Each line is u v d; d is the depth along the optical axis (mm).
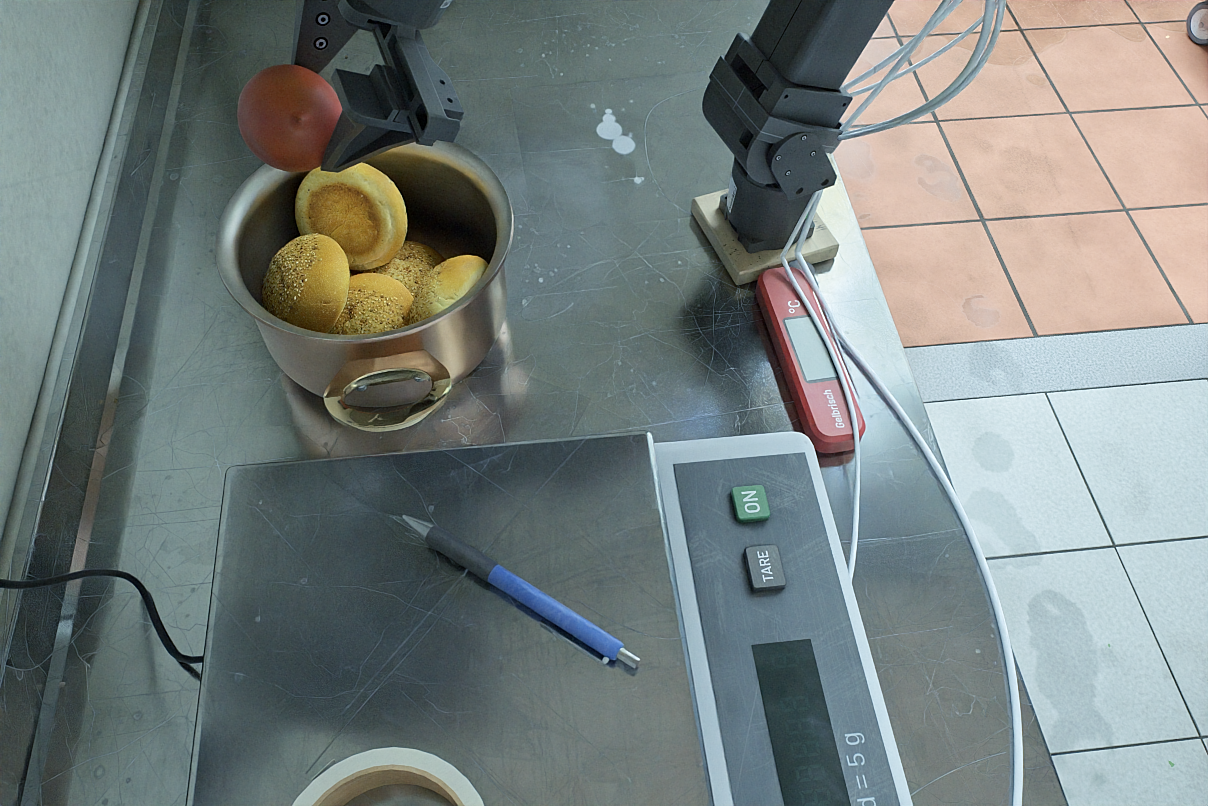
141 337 681
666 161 791
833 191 774
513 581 472
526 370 670
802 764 452
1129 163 2054
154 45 793
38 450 569
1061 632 1465
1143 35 2308
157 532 596
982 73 2217
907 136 2092
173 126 805
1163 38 2302
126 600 571
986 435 1663
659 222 752
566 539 496
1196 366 1753
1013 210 1970
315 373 608
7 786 491
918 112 542
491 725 443
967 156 2059
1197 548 1548
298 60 540
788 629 489
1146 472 1626
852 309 706
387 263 669
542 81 846
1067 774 1349
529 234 742
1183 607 1491
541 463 521
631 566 488
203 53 860
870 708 467
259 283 654
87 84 698
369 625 469
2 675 496
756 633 488
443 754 435
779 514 526
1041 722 1389
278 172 643
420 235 723
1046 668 1433
